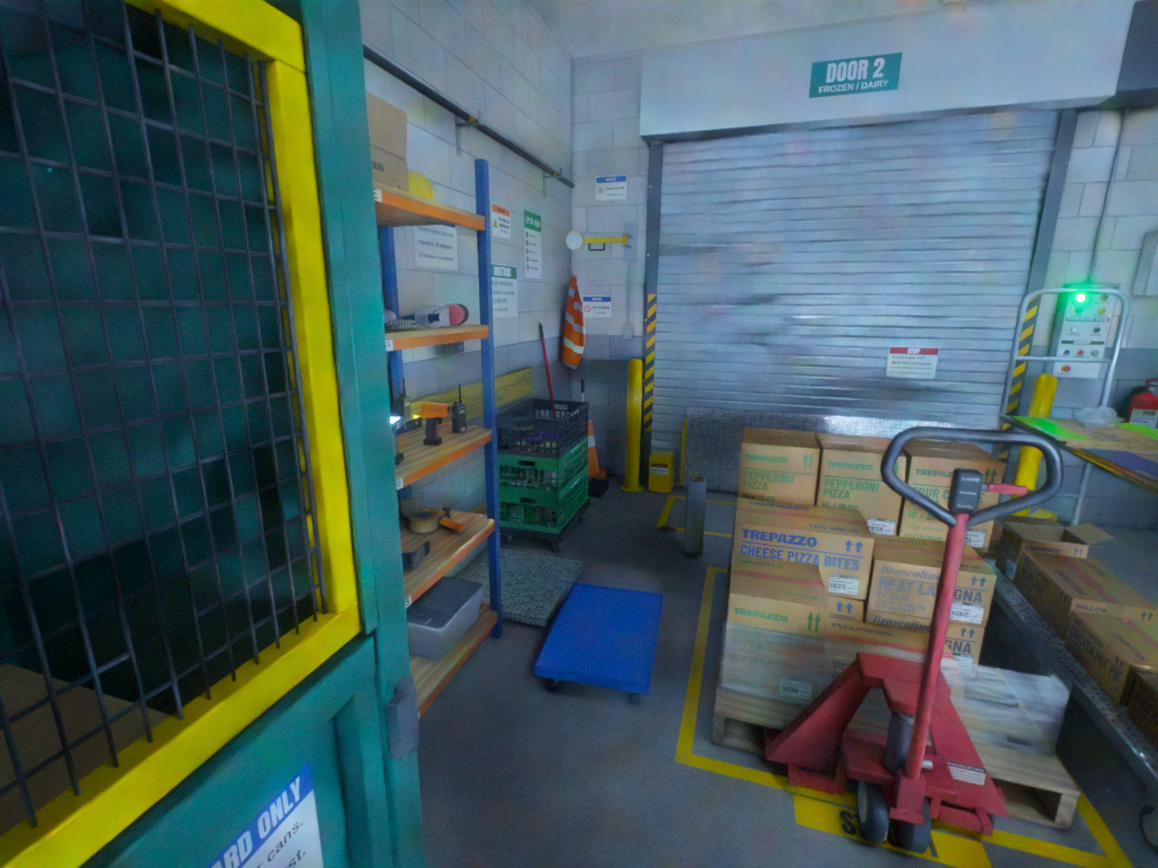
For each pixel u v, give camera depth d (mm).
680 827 1572
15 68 721
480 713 2002
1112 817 1611
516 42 3209
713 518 3820
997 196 3475
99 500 457
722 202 3978
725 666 1926
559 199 4096
